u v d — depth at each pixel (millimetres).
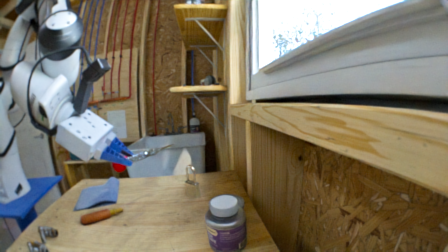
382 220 221
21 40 154
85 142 204
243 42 601
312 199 417
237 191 472
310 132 169
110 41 1228
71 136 189
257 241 284
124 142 1485
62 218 236
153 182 503
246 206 399
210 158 1788
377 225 229
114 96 1300
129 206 356
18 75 107
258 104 321
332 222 341
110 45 1245
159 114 1556
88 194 359
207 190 474
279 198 447
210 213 267
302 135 184
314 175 406
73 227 226
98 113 1231
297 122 192
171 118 1466
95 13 1015
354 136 115
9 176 176
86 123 237
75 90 1132
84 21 1050
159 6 1326
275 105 246
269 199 438
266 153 412
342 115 125
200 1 592
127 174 1542
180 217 343
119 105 1332
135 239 254
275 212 452
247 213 371
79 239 203
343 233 306
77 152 200
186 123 1581
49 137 1134
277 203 448
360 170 271
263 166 416
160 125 1577
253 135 395
